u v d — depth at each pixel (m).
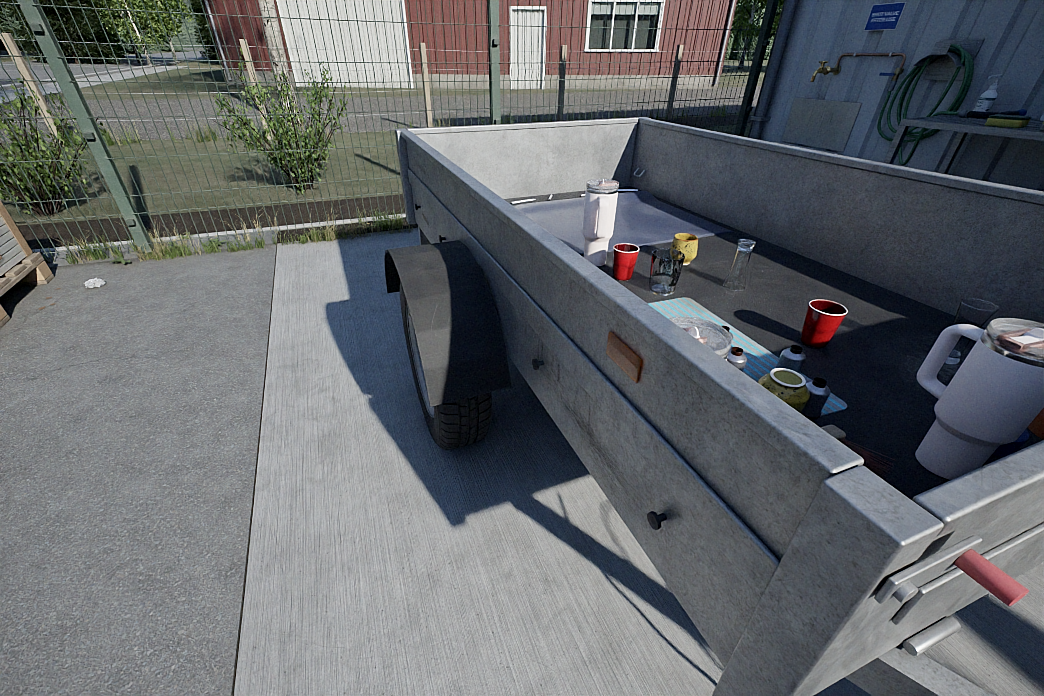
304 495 1.347
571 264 0.715
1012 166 2.622
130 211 2.715
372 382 1.803
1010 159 2.640
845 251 1.477
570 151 2.218
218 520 1.277
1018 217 1.104
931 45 2.843
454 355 1.111
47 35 2.266
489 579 1.137
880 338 1.151
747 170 1.752
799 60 3.596
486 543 1.219
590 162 2.287
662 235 1.768
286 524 1.266
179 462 1.453
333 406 1.681
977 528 0.402
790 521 0.436
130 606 1.086
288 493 1.353
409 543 1.218
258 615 1.066
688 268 1.514
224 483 1.384
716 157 1.875
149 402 1.696
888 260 1.370
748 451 0.466
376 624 1.049
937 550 0.389
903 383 0.997
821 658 0.401
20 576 1.149
